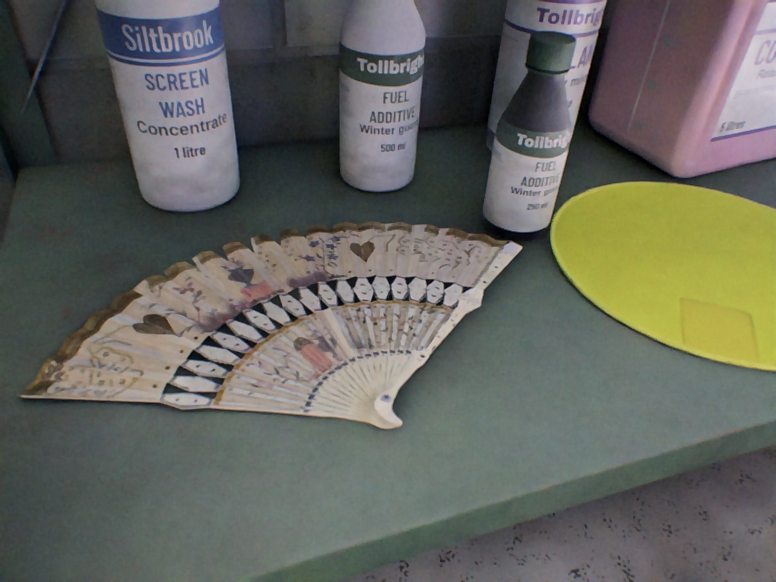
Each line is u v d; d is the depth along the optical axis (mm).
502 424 352
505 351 400
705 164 592
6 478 311
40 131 550
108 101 562
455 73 659
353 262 462
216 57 457
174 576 276
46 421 340
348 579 417
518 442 343
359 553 297
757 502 480
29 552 282
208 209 520
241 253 469
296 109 625
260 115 616
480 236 496
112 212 510
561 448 341
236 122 612
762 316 436
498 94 591
